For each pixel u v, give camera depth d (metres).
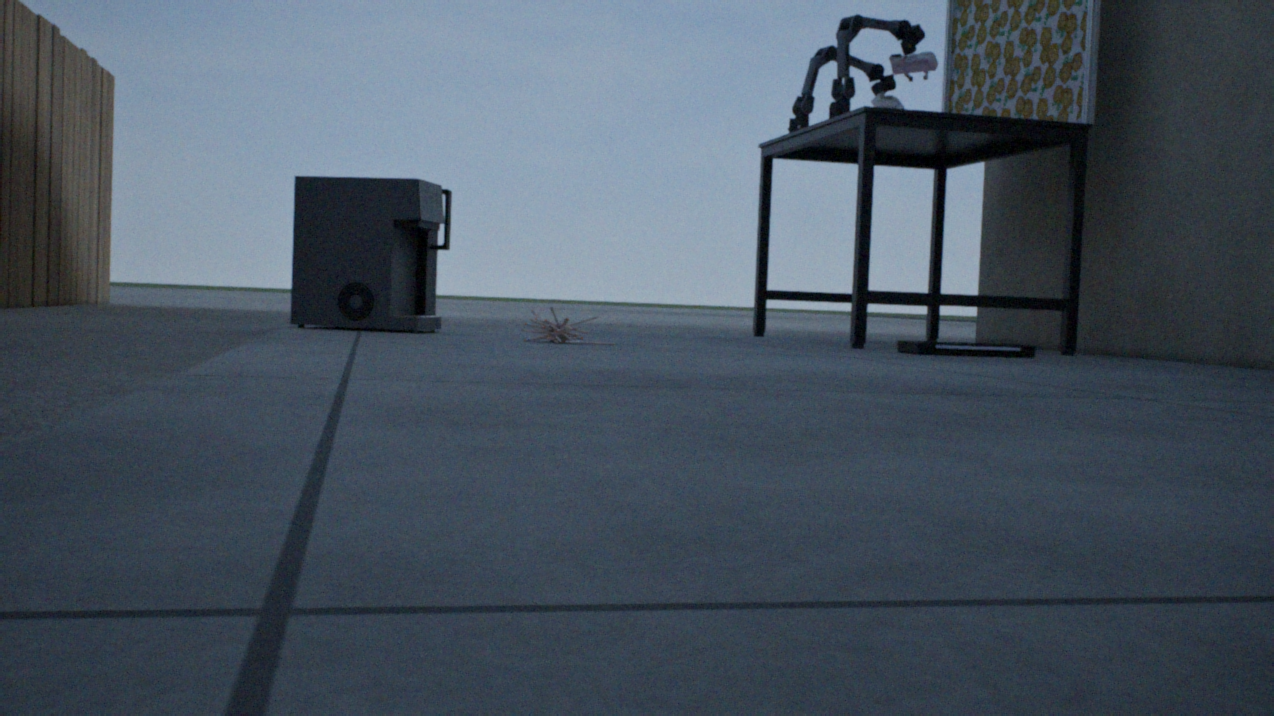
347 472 1.006
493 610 0.586
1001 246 5.922
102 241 8.647
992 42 5.551
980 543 0.807
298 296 4.391
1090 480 1.142
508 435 1.316
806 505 0.932
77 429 1.217
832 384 2.410
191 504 0.833
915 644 0.556
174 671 0.475
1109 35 5.100
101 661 0.484
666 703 0.461
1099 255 5.121
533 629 0.556
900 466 1.188
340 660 0.498
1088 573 0.726
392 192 4.311
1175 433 1.655
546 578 0.657
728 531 0.813
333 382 1.951
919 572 0.710
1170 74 4.699
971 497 1.007
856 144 5.503
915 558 0.749
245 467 1.010
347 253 4.350
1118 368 3.753
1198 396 2.501
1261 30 4.221
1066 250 4.818
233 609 0.569
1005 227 5.890
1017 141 5.202
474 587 0.630
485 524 0.803
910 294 4.648
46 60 7.045
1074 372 3.360
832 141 5.436
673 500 0.931
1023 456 1.314
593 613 0.588
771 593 0.643
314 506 0.844
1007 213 5.876
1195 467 1.277
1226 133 4.379
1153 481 1.153
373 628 0.547
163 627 0.535
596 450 1.217
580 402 1.765
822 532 0.823
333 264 4.362
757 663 0.517
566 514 0.852
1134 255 4.885
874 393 2.202
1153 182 4.781
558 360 2.897
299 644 0.518
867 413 1.775
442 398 1.739
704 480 1.042
